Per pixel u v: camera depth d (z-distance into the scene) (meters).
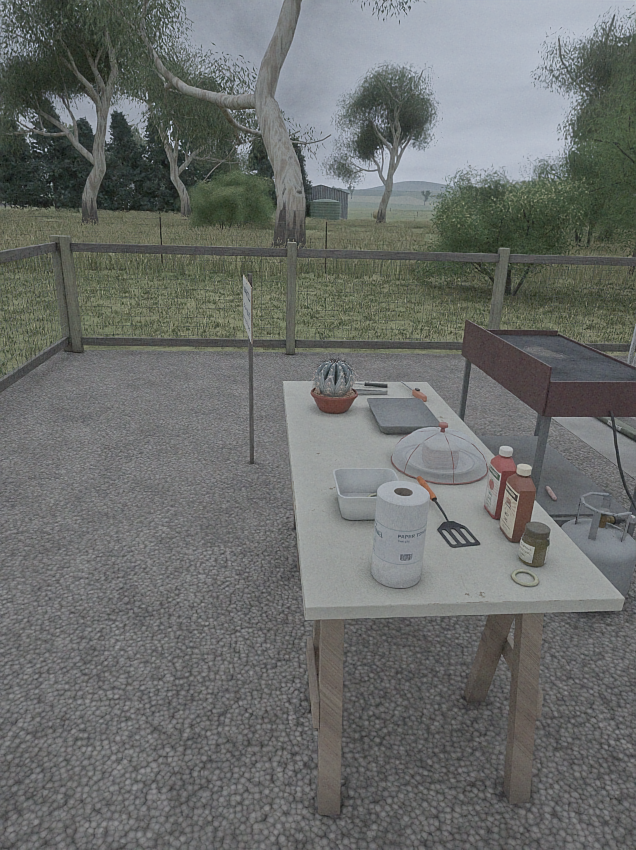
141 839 1.498
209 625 2.267
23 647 2.125
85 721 1.831
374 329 7.911
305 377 5.617
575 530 2.403
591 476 3.679
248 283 3.197
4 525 2.911
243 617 2.317
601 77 33.322
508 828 1.554
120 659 2.084
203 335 7.280
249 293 3.123
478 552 1.440
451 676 2.057
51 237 5.857
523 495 1.436
